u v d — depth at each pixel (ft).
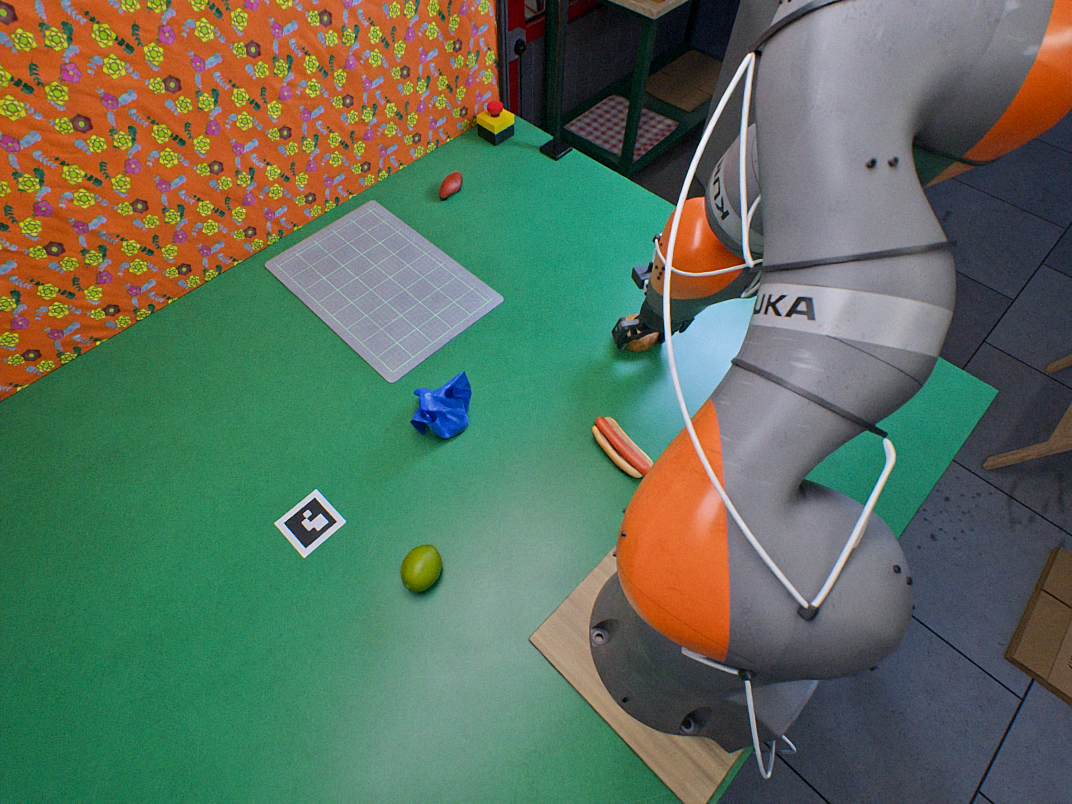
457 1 3.974
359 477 3.128
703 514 1.418
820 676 1.453
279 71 3.410
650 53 6.698
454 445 3.222
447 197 4.294
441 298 3.793
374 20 3.634
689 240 2.387
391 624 2.721
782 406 1.353
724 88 7.732
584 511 3.003
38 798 2.381
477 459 3.174
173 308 3.800
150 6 2.788
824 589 1.324
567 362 3.512
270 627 2.724
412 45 3.935
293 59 3.425
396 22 3.748
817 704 5.133
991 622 5.472
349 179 4.244
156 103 3.058
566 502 3.031
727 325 3.643
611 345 3.575
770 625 1.368
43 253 3.113
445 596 2.786
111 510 3.051
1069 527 5.948
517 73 7.881
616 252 4.004
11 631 2.734
